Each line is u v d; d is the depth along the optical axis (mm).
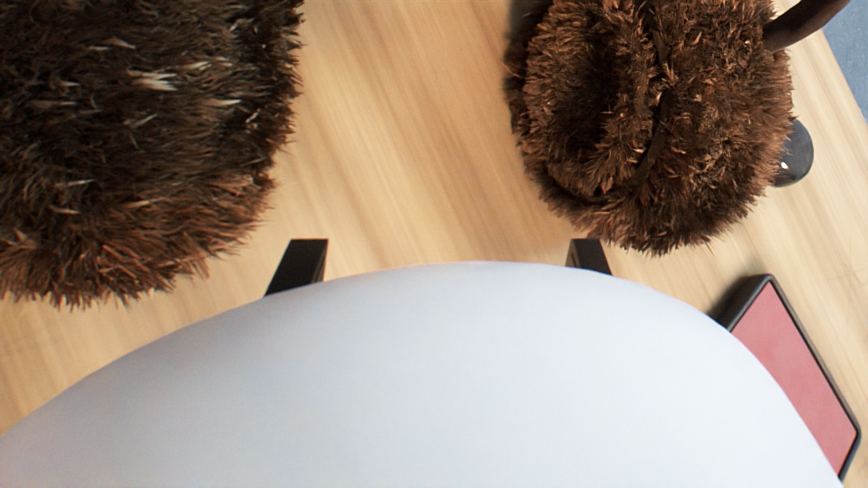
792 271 334
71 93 100
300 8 219
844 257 366
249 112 123
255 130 127
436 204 227
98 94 102
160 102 107
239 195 132
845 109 418
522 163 254
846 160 399
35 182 105
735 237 316
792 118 217
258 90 126
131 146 107
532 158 249
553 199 236
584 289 56
